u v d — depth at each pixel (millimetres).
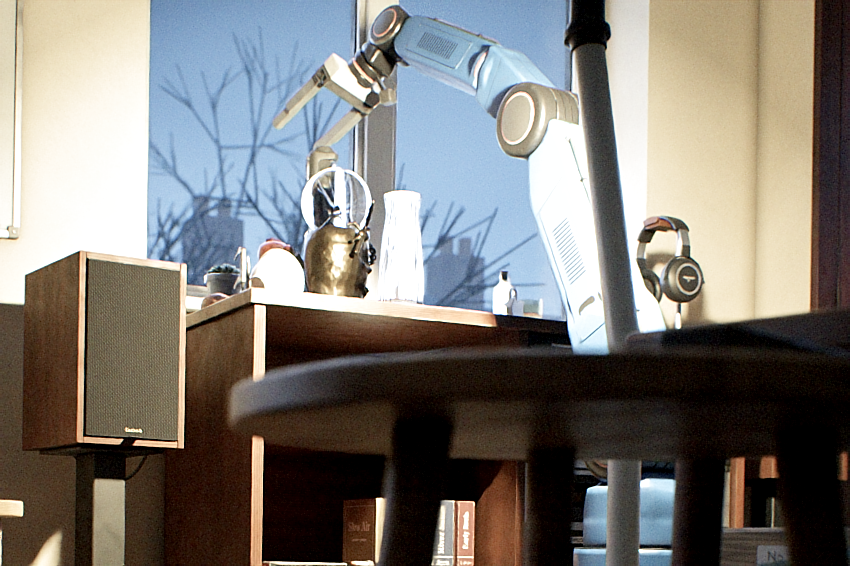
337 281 2505
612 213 1685
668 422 716
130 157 2667
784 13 3282
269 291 2275
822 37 3175
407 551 729
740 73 3338
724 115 3318
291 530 2786
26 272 2582
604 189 1690
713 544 1066
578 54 1724
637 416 688
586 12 1718
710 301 3308
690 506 1064
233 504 2349
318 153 2657
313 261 2507
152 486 2698
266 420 741
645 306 2075
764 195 3340
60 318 2291
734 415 675
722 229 3321
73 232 2620
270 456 2763
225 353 2389
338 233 2501
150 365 2290
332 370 665
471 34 2387
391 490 736
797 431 746
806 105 3217
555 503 924
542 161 2191
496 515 2564
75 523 2401
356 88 2630
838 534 745
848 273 3223
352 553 2604
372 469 2865
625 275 1675
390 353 2826
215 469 2428
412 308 2395
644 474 1993
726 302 3330
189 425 2551
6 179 2550
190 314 2523
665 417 690
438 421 732
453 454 980
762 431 759
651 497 1976
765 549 1459
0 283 2561
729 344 642
